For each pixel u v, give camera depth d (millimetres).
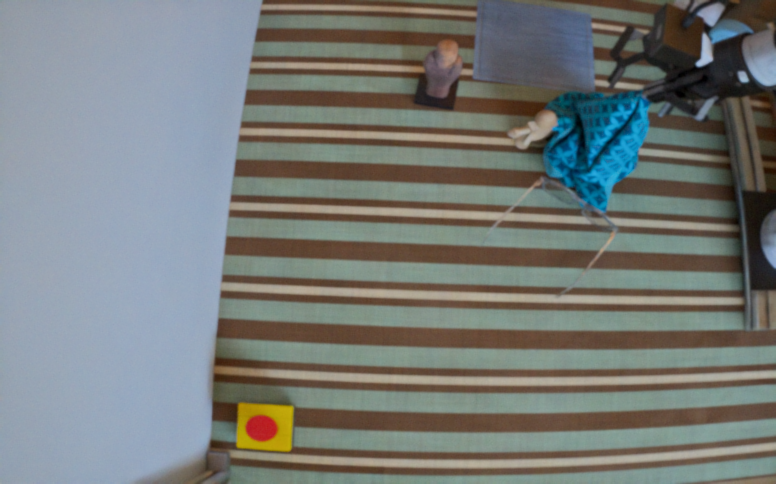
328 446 873
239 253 942
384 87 1015
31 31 334
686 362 910
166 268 666
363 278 936
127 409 545
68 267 427
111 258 510
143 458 580
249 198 964
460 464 869
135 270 570
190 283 764
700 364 909
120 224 527
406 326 919
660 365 909
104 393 492
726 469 865
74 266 437
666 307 932
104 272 496
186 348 751
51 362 397
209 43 758
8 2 300
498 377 902
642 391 898
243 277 933
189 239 752
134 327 570
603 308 930
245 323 915
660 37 592
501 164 985
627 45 1051
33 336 373
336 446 873
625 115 798
